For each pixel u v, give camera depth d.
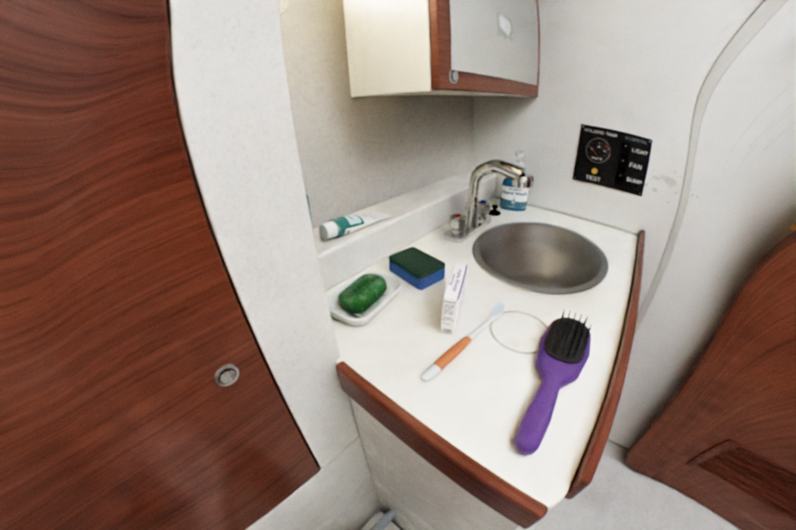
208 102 0.174
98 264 0.152
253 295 0.258
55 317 0.130
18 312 0.111
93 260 0.149
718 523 0.586
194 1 0.127
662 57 0.398
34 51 0.091
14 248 0.104
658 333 0.688
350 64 0.476
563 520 0.724
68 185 0.118
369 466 0.574
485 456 0.260
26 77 0.092
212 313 0.232
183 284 0.206
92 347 0.159
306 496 0.443
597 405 0.289
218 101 0.179
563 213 0.770
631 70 0.474
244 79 0.185
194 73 0.158
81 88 0.104
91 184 0.133
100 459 0.168
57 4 0.092
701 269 0.534
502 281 0.508
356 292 0.440
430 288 0.506
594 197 0.695
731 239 0.440
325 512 0.519
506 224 0.718
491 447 0.267
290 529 0.445
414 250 0.560
